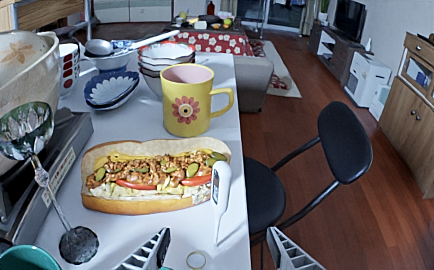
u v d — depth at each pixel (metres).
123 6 4.178
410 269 0.909
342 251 1.028
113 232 0.283
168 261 0.262
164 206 0.298
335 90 2.430
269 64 1.520
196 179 0.303
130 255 0.117
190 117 0.413
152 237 0.141
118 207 0.291
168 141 0.321
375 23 2.348
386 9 2.083
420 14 1.559
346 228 1.131
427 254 0.960
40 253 0.157
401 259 0.963
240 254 0.275
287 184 1.356
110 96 0.502
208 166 0.308
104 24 4.330
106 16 4.273
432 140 1.217
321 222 1.161
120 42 0.672
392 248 1.020
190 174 0.301
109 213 0.297
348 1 2.522
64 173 0.321
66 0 0.931
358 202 1.268
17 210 0.232
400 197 1.298
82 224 0.285
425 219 1.151
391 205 1.249
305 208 0.585
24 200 0.246
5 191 0.247
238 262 0.267
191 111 0.407
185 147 0.327
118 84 0.547
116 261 0.253
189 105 0.399
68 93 0.532
